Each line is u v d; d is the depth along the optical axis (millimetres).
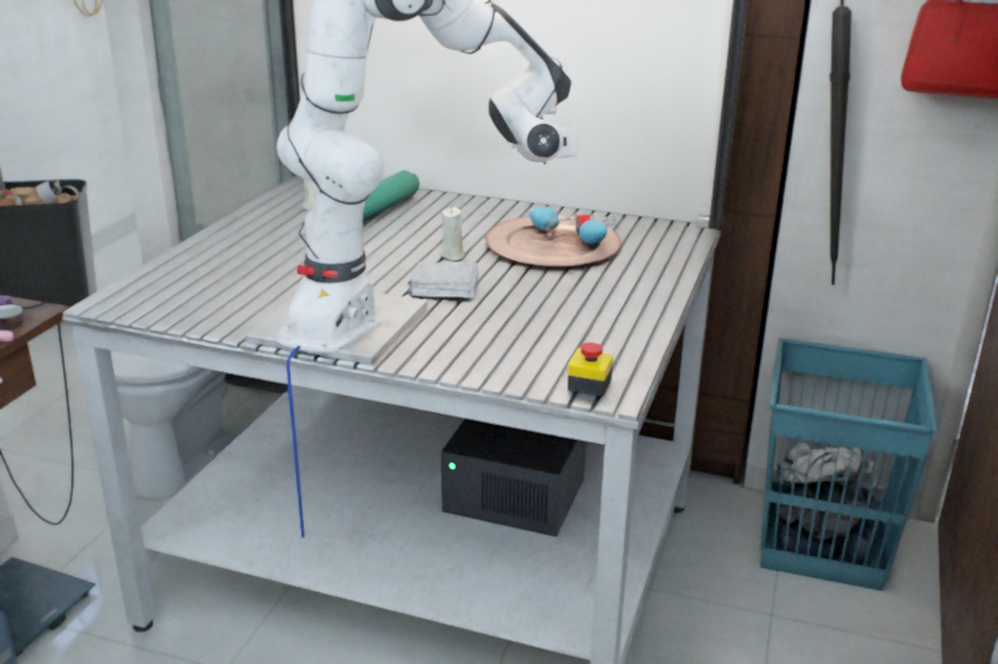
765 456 3066
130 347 2150
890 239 2688
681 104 2566
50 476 3126
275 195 2838
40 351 3843
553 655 2488
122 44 3097
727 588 2713
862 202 2670
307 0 2774
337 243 1987
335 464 2783
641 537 2518
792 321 2863
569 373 1875
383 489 2683
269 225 2626
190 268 2373
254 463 2782
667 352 2059
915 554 2849
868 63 2526
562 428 1886
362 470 2759
